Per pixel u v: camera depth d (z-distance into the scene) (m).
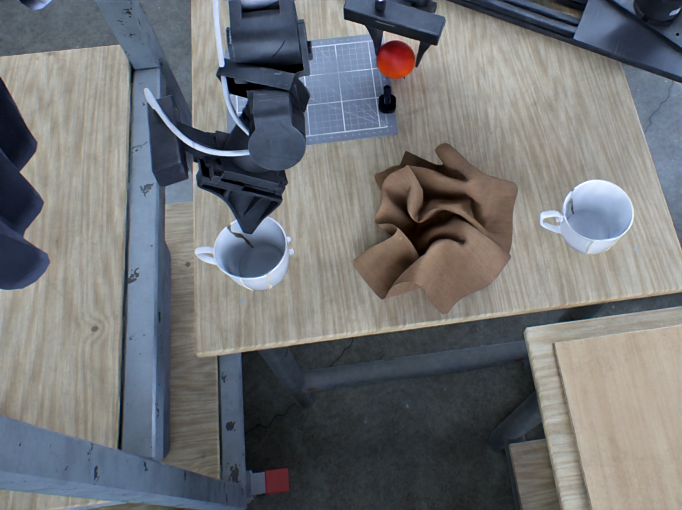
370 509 1.554
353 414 1.639
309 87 1.086
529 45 1.131
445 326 1.732
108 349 0.911
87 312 0.932
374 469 1.589
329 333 0.926
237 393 1.468
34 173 1.018
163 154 0.762
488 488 1.576
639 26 1.106
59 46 2.071
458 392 1.665
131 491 0.778
